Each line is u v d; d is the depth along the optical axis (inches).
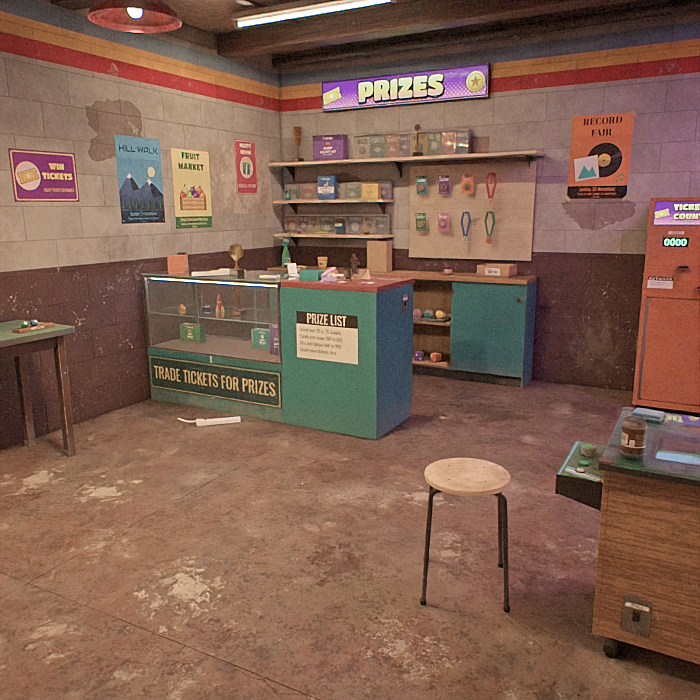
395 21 178.03
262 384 173.08
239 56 209.60
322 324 160.35
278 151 240.56
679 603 75.71
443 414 178.49
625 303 195.46
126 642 86.30
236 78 216.41
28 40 152.08
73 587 98.86
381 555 106.81
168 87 190.67
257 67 225.45
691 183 181.66
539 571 102.00
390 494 129.25
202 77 202.50
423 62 210.75
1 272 151.30
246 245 229.19
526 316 198.87
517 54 196.81
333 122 229.91
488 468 96.63
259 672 80.47
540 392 198.84
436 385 207.34
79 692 77.70
